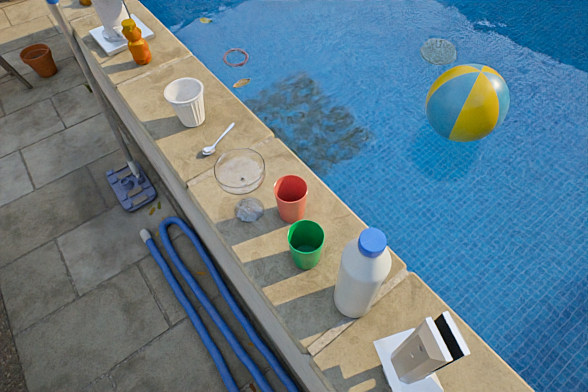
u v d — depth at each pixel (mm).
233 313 1607
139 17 1381
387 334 688
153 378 1462
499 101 972
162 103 1088
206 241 1556
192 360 1498
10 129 2327
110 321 1599
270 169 930
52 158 2171
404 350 503
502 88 977
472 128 1004
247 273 772
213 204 871
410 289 738
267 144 980
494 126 1012
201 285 1686
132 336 1559
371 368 654
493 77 977
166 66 1201
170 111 1067
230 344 1503
